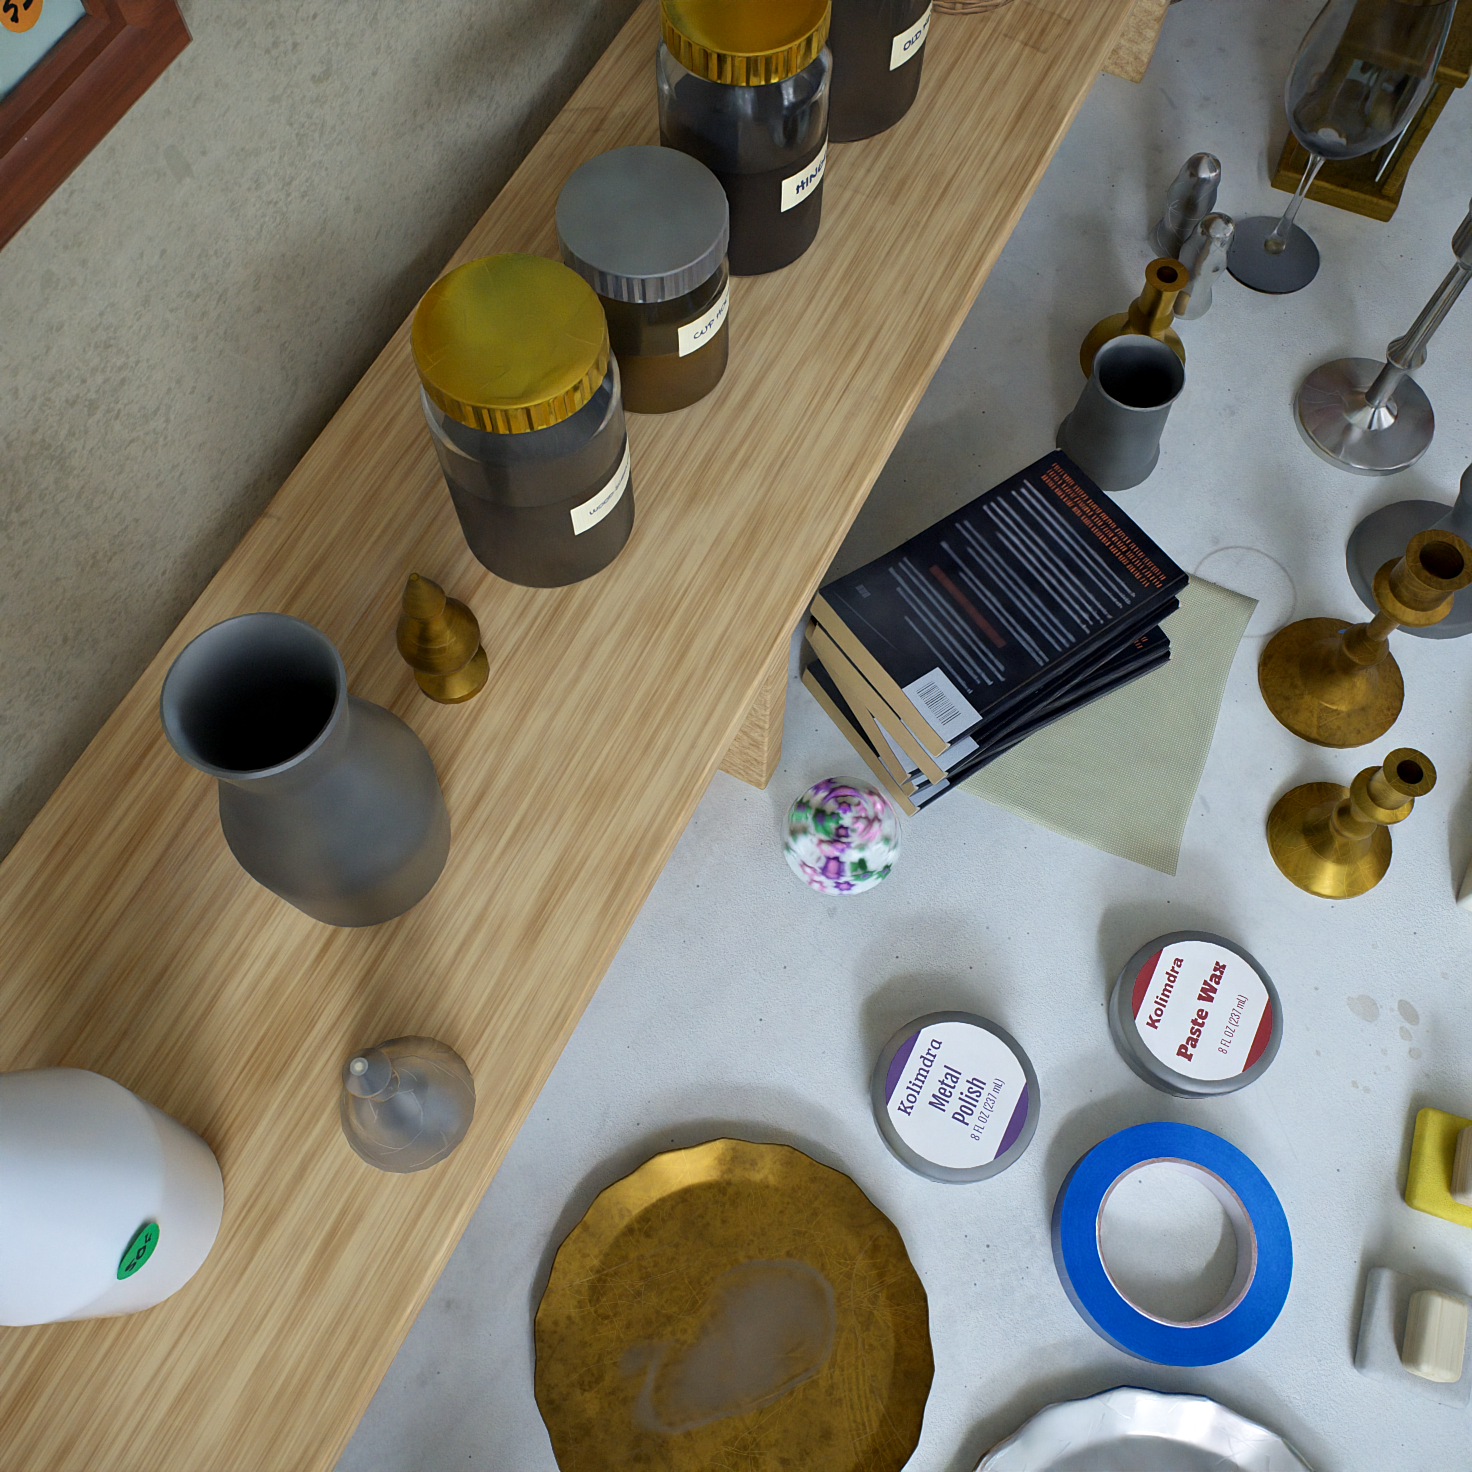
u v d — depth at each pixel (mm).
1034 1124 737
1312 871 817
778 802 842
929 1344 711
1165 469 937
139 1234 445
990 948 808
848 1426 707
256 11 547
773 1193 751
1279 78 1076
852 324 690
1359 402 935
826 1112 771
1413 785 731
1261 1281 717
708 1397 711
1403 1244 747
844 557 908
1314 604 898
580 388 519
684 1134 766
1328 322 985
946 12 767
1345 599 899
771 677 702
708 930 811
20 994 558
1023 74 757
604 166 598
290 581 632
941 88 752
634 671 616
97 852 581
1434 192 1033
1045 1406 702
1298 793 839
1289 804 835
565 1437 696
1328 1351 726
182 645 619
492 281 531
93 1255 429
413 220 713
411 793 512
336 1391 503
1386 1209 754
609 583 633
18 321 504
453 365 516
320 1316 513
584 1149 763
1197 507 925
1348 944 811
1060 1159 763
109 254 530
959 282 701
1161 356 880
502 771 597
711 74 589
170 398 598
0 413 514
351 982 561
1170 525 920
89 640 618
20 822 628
